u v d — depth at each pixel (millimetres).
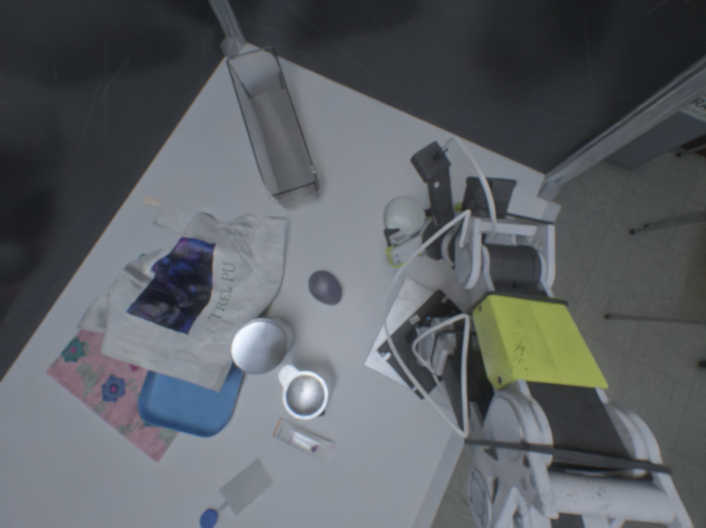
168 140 592
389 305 531
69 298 535
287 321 526
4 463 486
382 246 551
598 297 1254
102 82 443
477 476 201
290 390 425
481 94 478
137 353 474
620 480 146
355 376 509
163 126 570
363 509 472
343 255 548
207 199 569
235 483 478
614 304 1249
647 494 139
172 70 535
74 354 516
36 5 346
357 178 575
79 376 510
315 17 493
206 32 562
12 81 357
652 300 1251
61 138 429
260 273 540
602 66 362
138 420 497
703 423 1163
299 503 474
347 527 468
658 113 361
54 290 522
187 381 506
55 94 399
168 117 571
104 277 542
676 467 1135
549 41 364
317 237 554
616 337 1224
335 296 488
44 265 488
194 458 487
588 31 336
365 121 598
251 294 533
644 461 149
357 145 588
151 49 486
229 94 610
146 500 476
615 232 1306
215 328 503
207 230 520
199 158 584
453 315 509
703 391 1185
